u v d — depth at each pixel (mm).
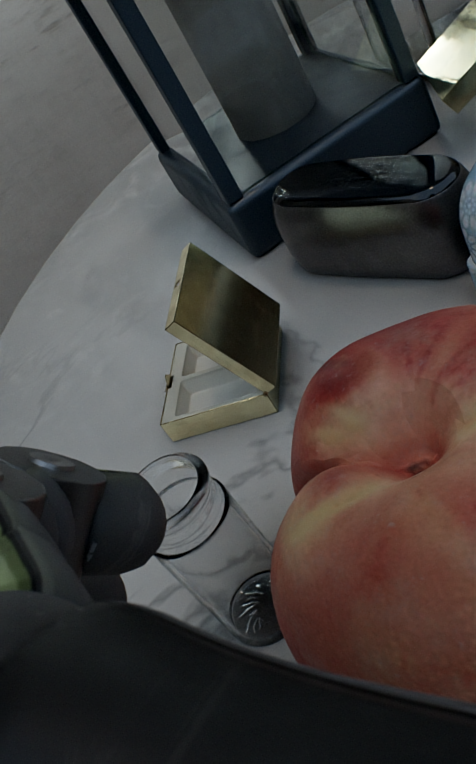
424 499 129
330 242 298
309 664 145
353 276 313
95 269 425
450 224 266
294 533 148
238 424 284
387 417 152
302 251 313
